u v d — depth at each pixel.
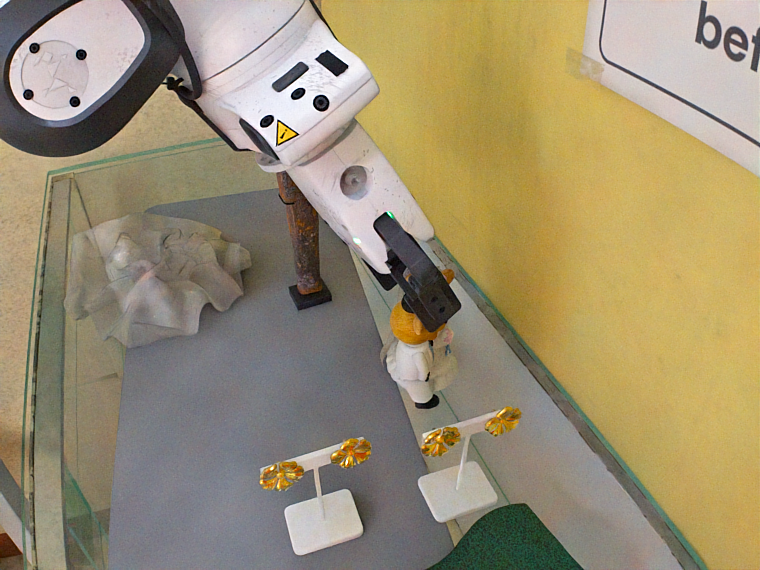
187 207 0.797
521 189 0.529
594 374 0.492
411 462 0.480
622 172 0.405
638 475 0.466
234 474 0.476
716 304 0.353
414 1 0.639
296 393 0.539
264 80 0.329
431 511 0.444
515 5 0.471
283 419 0.517
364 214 0.384
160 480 0.473
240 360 0.574
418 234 0.406
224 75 0.329
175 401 0.537
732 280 0.337
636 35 0.352
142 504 0.456
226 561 0.420
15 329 1.077
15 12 0.269
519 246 0.556
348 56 0.315
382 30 0.743
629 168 0.397
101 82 0.292
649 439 0.443
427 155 0.705
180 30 0.305
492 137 0.555
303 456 0.393
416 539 0.430
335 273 0.675
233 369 0.565
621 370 0.457
